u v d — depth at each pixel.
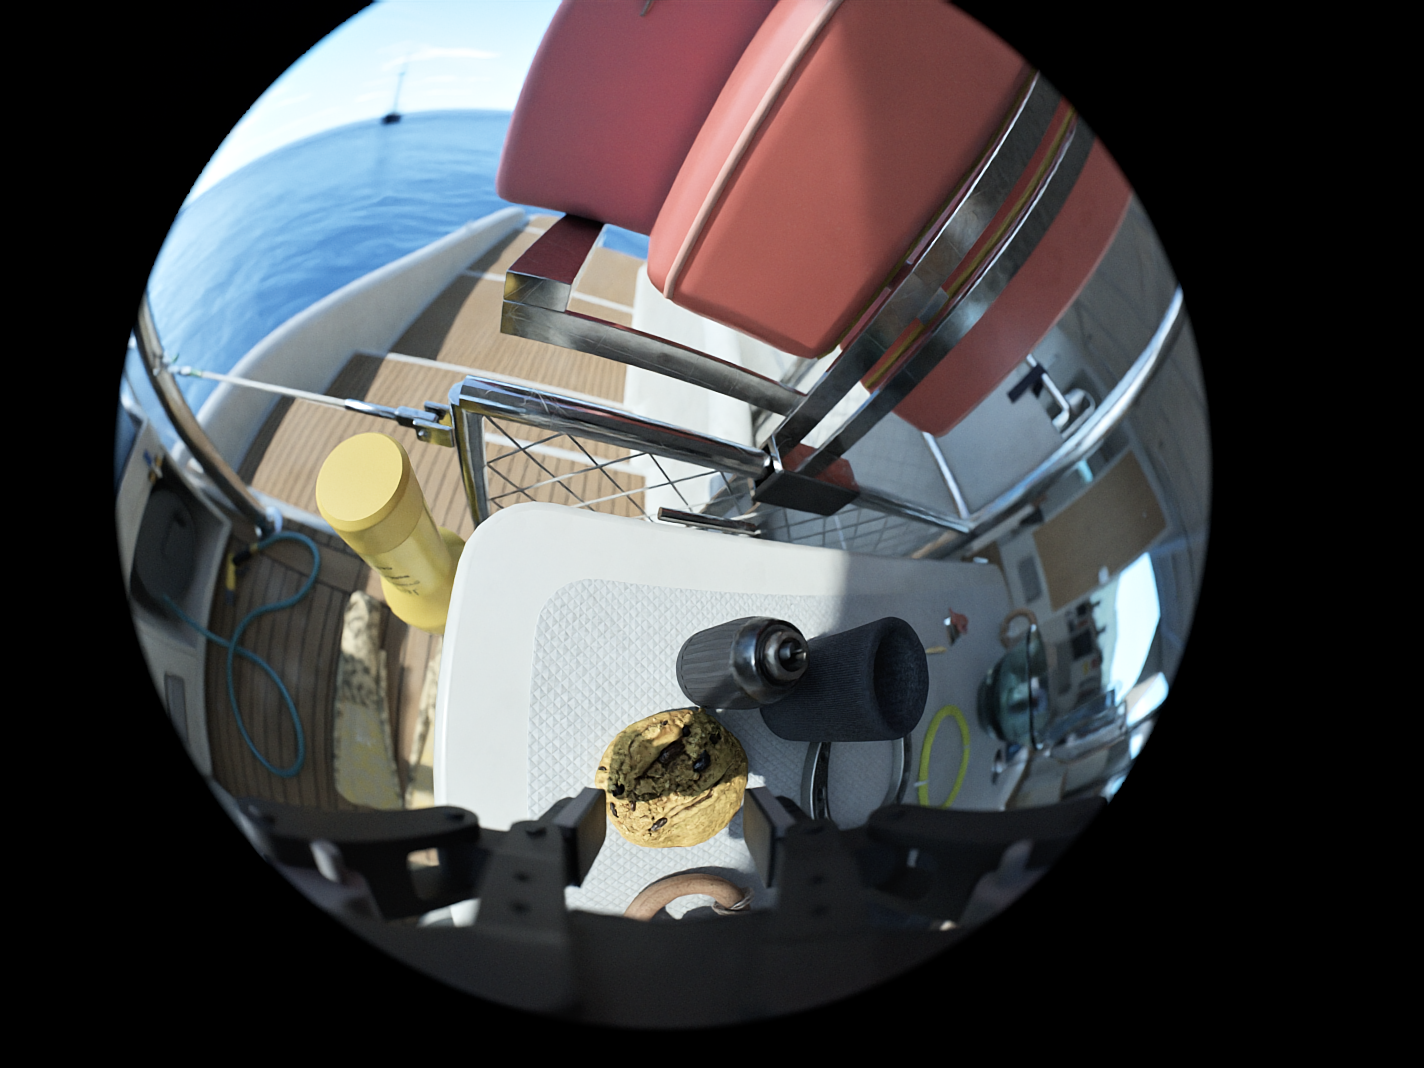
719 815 0.105
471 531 0.946
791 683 0.108
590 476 1.233
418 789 0.343
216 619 0.217
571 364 2.260
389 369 1.370
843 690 0.109
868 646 0.112
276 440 0.707
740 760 0.125
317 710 0.320
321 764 0.247
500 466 1.107
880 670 0.137
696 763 0.113
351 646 0.409
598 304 2.845
